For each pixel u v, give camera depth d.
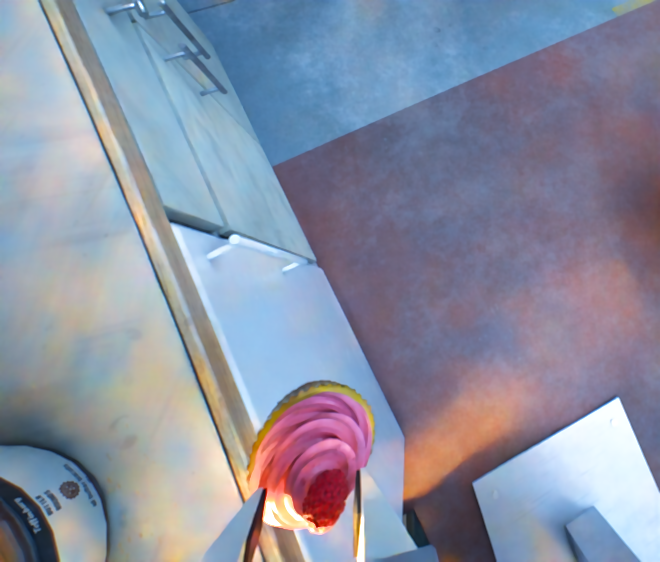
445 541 1.060
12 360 0.327
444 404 1.160
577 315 1.321
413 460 1.102
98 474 0.316
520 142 1.484
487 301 1.278
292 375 0.534
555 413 1.211
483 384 1.198
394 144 1.385
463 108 1.482
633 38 1.762
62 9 0.433
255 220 0.721
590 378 1.264
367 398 0.886
